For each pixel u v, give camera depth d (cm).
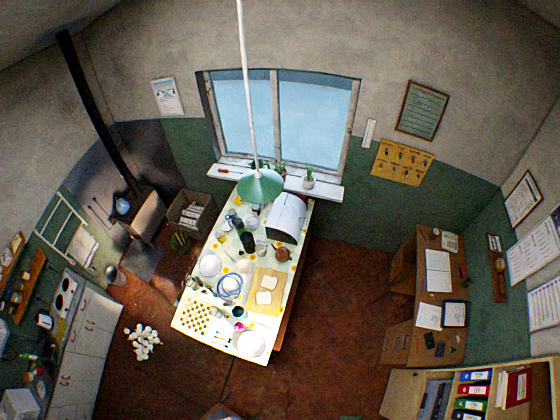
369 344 194.6
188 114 167.3
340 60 104.9
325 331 206.7
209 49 113.4
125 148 223.6
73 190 153.3
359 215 217.5
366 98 120.9
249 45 108.4
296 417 149.2
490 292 112.7
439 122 111.1
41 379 63.8
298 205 188.1
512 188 105.4
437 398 83.5
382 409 138.0
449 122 108.8
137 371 162.6
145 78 137.6
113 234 231.8
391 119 126.6
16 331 63.0
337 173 195.1
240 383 172.3
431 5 53.2
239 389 168.0
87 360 123.8
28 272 90.7
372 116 130.1
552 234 56.2
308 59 109.9
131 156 239.2
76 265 165.8
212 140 190.4
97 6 52.0
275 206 182.6
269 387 170.9
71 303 124.8
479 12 40.9
